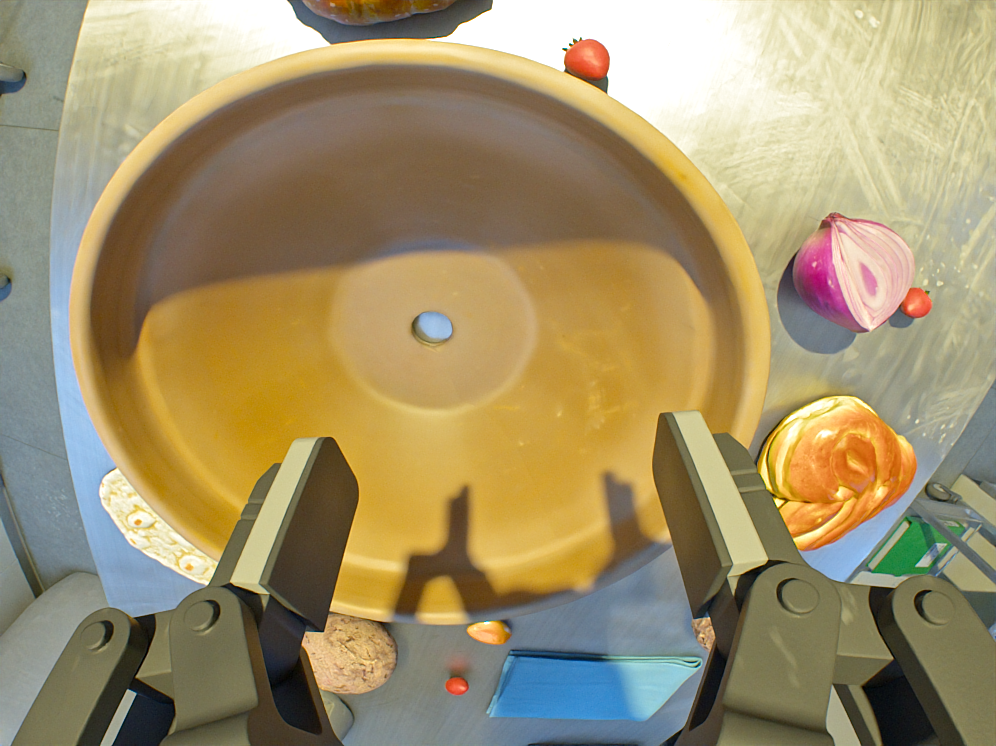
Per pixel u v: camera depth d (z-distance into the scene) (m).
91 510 0.360
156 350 0.201
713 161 0.252
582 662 0.435
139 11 0.201
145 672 0.053
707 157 0.251
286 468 0.083
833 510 0.307
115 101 0.224
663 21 0.218
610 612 0.411
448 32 0.221
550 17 0.218
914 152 0.243
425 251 0.265
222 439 0.236
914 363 0.308
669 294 0.200
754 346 0.165
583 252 0.227
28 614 1.275
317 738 0.054
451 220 0.246
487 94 0.147
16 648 1.114
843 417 0.286
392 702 0.485
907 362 0.308
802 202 0.261
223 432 0.237
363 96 0.153
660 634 0.430
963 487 1.403
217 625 0.056
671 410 0.220
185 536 0.203
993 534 1.142
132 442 0.191
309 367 0.278
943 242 0.269
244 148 0.162
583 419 0.266
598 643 0.433
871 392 0.318
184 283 0.199
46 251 1.045
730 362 0.182
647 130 0.134
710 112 0.240
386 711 0.496
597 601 0.403
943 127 0.235
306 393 0.277
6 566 1.366
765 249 0.274
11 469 1.366
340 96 0.150
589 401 0.264
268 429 0.258
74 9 0.772
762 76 0.229
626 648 0.439
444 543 0.261
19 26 0.764
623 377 0.245
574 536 0.243
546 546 0.246
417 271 0.269
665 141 0.136
